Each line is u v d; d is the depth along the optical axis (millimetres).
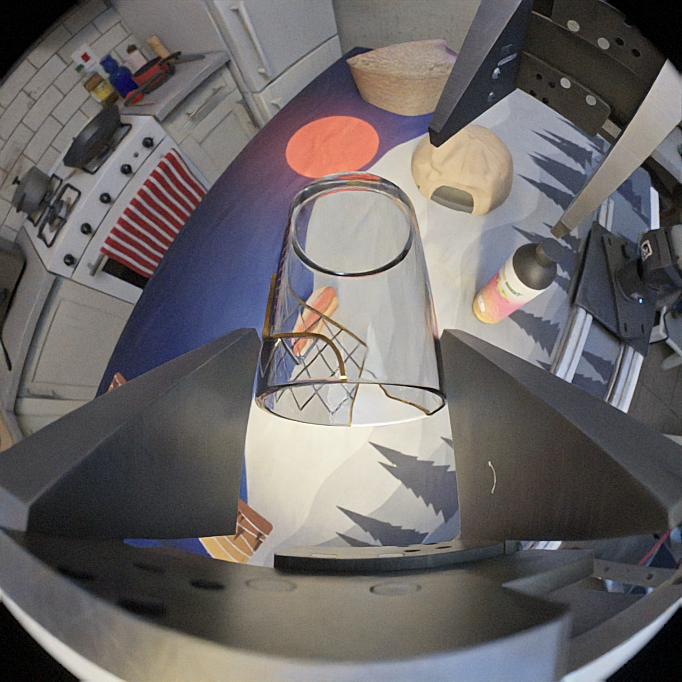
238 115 968
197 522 56
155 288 527
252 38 624
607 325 356
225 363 80
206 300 501
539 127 470
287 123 557
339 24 1026
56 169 741
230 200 535
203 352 77
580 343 366
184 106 747
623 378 342
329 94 560
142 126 647
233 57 716
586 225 421
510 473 54
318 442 431
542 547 320
